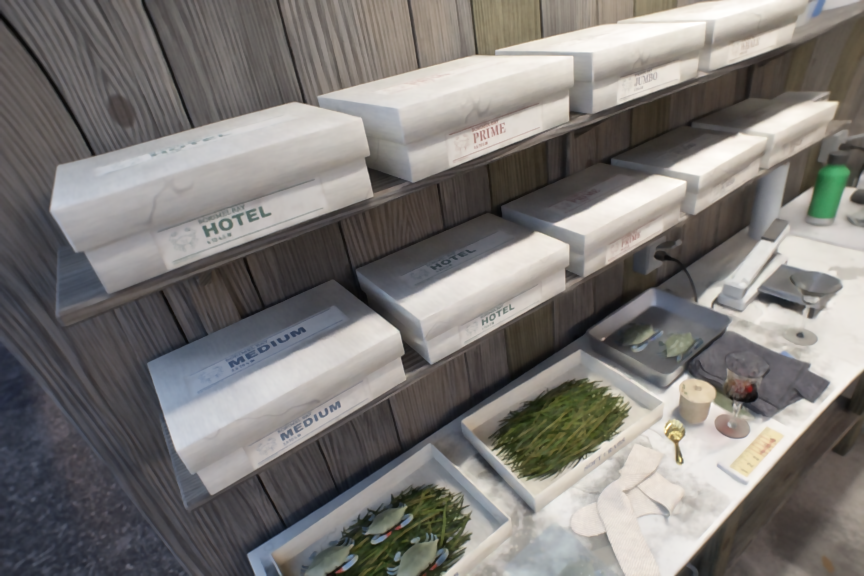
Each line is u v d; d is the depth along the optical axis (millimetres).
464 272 909
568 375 1403
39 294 711
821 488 1894
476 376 1354
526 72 744
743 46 1073
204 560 1047
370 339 773
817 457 1743
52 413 2966
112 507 2299
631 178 1172
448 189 1073
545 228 1051
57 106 650
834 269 1651
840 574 1672
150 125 717
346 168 633
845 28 1886
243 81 768
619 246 1059
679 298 1541
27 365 748
